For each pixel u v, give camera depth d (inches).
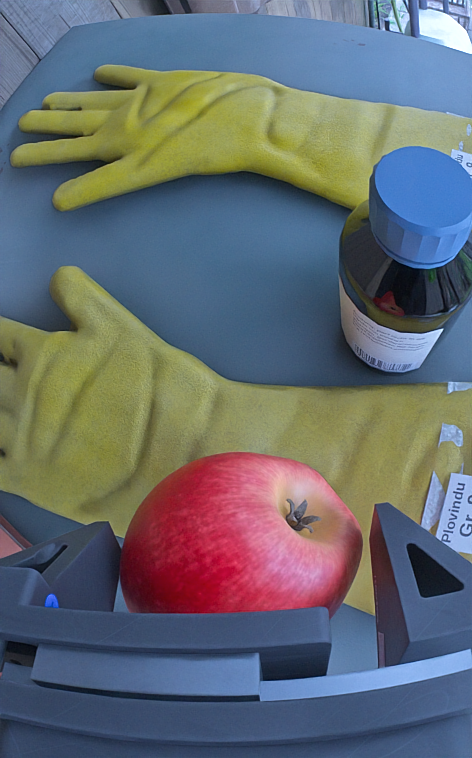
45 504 8.18
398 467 6.76
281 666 2.80
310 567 4.25
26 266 10.21
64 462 7.93
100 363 8.17
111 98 9.95
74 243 9.92
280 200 8.77
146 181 8.93
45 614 2.90
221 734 2.10
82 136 10.07
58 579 3.60
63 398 8.07
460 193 3.48
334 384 7.93
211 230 9.04
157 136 8.86
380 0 55.59
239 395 7.66
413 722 1.98
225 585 4.08
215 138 8.58
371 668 6.88
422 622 3.42
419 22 31.10
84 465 7.84
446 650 3.49
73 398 8.12
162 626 2.79
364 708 2.11
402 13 53.78
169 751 2.13
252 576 4.09
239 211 8.96
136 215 9.60
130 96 9.72
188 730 2.14
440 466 6.47
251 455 5.18
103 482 7.73
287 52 9.53
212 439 7.48
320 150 8.21
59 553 4.36
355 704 2.15
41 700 2.30
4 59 11.26
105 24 11.88
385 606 4.24
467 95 8.08
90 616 2.88
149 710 2.26
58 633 2.76
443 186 3.54
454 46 30.52
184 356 8.00
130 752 2.12
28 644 3.06
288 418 7.49
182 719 2.20
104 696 2.35
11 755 2.03
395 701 2.10
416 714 1.99
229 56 9.96
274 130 8.40
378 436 6.94
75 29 12.34
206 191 9.25
